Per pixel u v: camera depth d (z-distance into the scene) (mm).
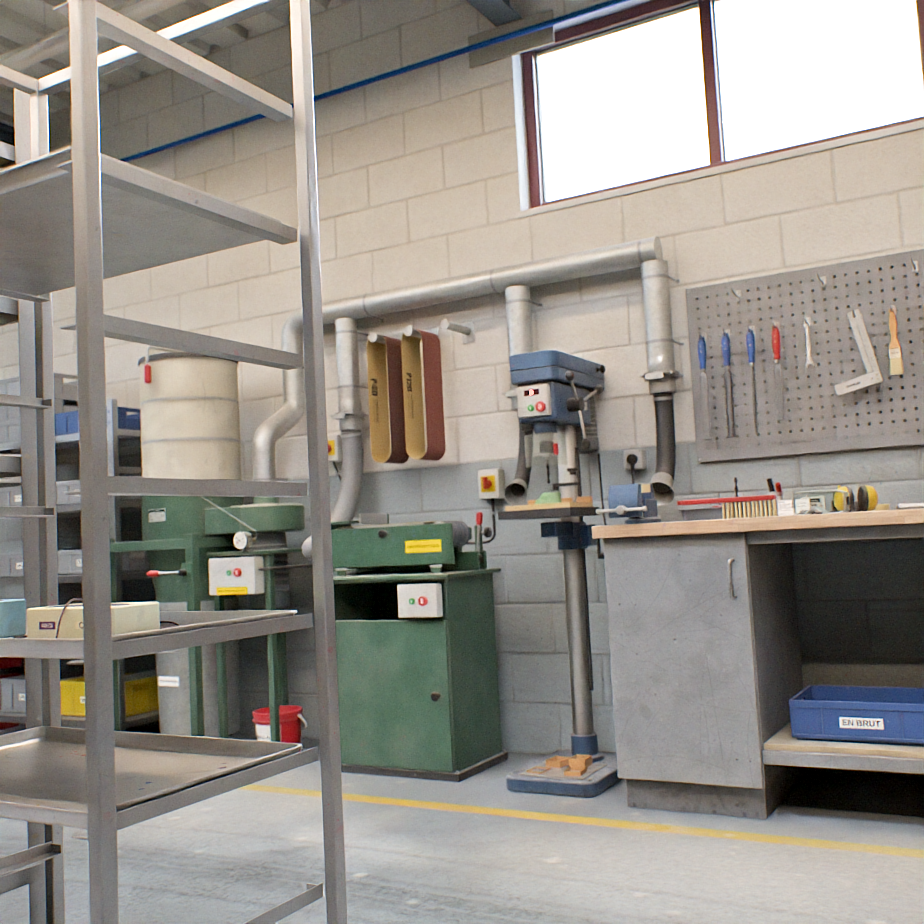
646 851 2796
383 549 3945
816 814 3062
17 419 5189
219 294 5069
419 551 3863
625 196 4019
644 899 2436
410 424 4318
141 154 5269
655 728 3165
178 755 1617
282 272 4877
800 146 3783
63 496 5002
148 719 4812
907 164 3509
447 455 4377
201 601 4421
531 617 4147
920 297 3450
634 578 3219
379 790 3636
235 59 5080
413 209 4515
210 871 2818
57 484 5022
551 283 4164
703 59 3982
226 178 5078
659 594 3176
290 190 4869
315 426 1578
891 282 3498
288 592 4399
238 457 4628
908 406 3455
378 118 4632
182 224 1502
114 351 5426
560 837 2965
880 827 2902
